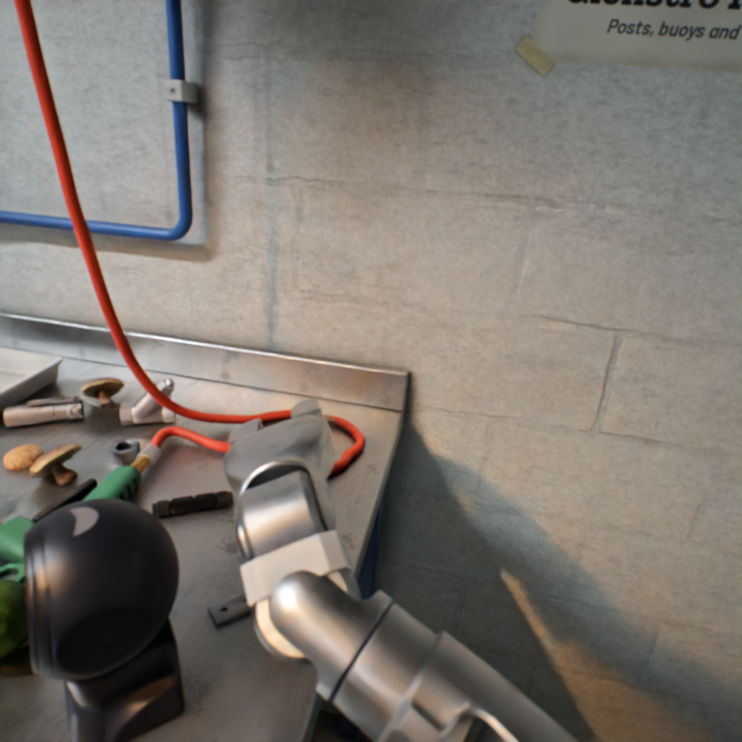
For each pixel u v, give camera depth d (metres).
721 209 0.603
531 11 0.574
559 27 0.573
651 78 0.573
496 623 0.893
